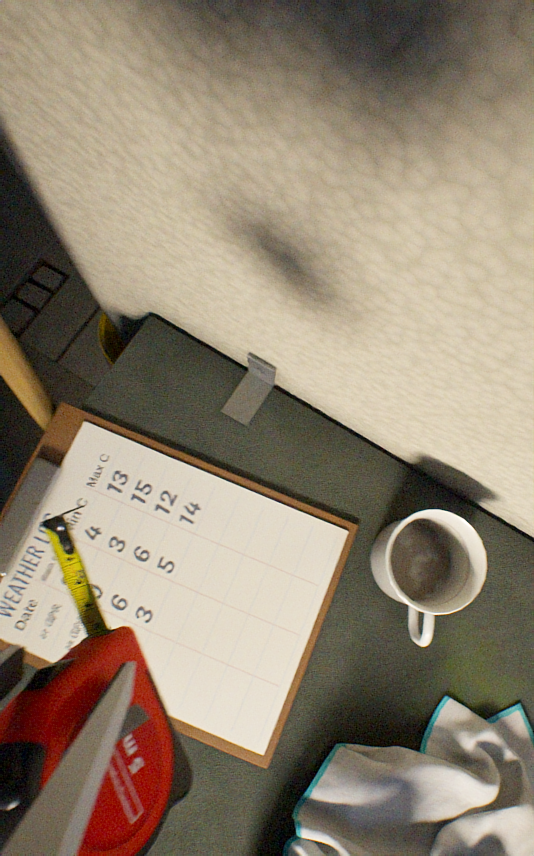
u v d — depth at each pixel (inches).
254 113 8.64
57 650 17.61
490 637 18.92
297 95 7.82
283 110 8.24
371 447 20.54
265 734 17.36
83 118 11.55
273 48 7.29
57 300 60.15
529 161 6.70
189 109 9.41
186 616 18.21
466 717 17.97
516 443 14.03
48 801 4.44
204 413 20.46
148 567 18.56
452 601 16.82
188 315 19.59
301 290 13.20
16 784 5.70
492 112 6.39
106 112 10.87
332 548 19.18
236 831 16.71
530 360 10.48
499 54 5.73
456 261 9.17
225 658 17.93
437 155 7.42
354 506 19.88
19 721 6.27
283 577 18.79
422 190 8.16
